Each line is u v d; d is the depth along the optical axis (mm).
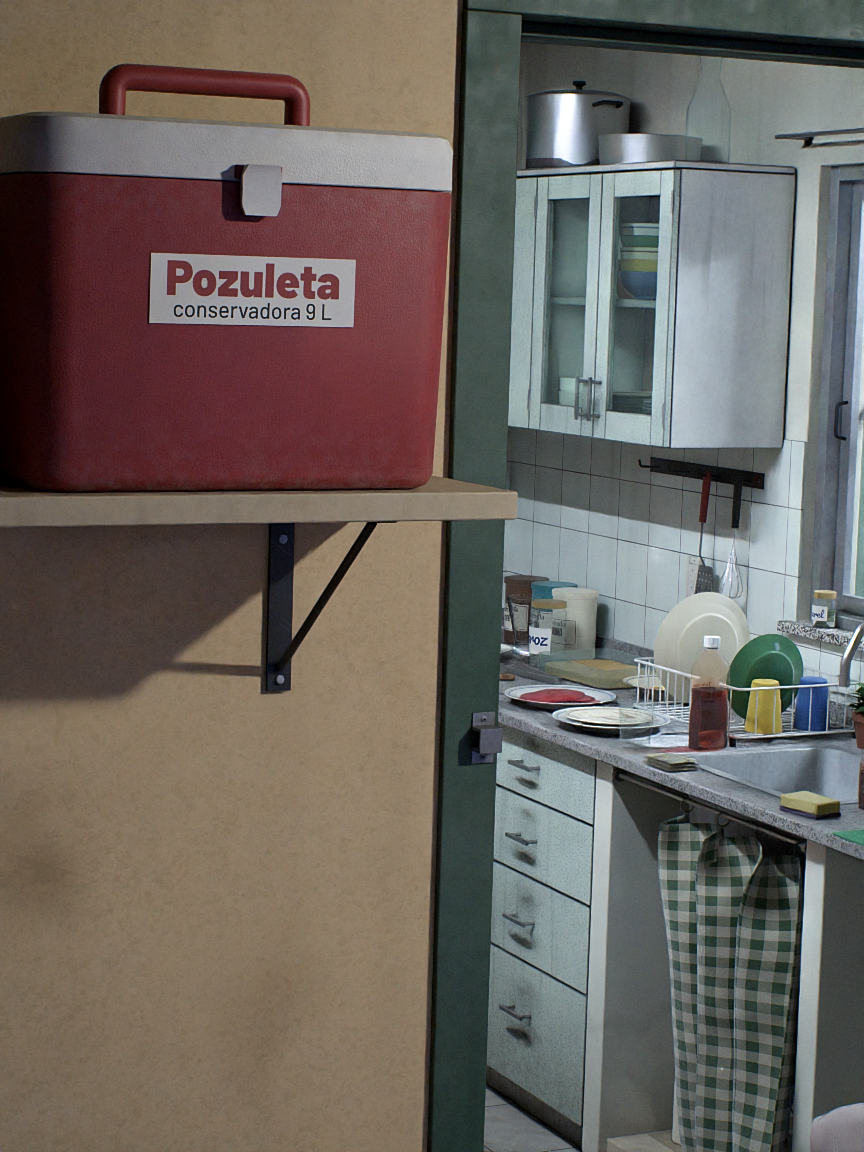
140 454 1780
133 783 2051
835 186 5338
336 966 2153
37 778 2015
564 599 6102
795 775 5007
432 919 2188
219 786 2085
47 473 1759
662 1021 5103
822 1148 3233
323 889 2139
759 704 5070
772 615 5535
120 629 2030
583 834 5095
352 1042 2168
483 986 2209
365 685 2133
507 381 2148
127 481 1780
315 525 2094
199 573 2054
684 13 2179
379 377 1851
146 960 2075
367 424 1853
